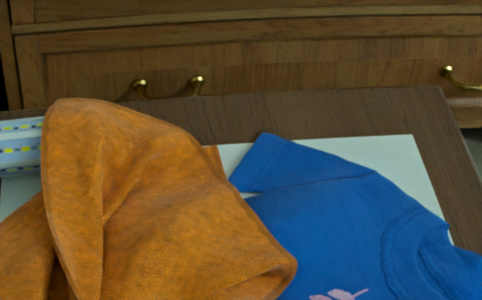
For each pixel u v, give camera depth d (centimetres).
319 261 56.1
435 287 55.5
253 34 128.0
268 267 53.2
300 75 134.6
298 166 62.0
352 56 133.3
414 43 133.3
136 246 54.0
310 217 57.4
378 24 129.2
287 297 54.6
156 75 131.2
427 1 127.1
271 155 62.6
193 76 132.3
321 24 128.1
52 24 122.5
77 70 128.8
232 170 61.9
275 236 56.2
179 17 124.7
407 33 131.0
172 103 66.2
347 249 56.8
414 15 129.1
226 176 61.5
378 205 59.7
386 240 57.8
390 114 66.4
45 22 122.1
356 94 67.7
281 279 54.5
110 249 55.0
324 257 56.3
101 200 55.9
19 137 58.3
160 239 54.0
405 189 61.4
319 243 56.6
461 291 55.2
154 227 54.8
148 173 60.2
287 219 57.0
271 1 124.2
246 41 129.0
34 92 130.1
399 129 65.4
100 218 55.2
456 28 131.2
